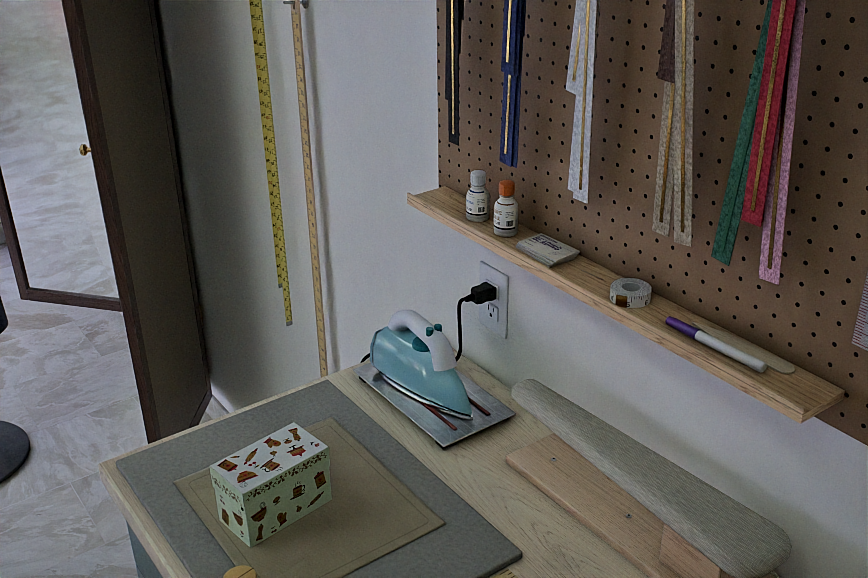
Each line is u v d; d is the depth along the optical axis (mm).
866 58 895
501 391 1574
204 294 2775
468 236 1389
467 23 1369
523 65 1296
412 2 1506
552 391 1377
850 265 973
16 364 3333
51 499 2709
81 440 2948
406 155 1652
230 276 2551
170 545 1263
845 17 900
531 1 1246
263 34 1919
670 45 1025
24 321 3596
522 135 1341
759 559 1080
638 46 1119
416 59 1543
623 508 1301
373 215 1810
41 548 2538
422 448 1444
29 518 2641
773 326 1076
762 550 1092
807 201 992
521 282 1485
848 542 1109
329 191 1931
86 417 3053
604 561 1234
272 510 1247
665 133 1073
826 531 1131
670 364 1265
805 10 931
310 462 1265
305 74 1870
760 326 1091
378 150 1725
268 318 2413
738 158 996
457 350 1702
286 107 1981
